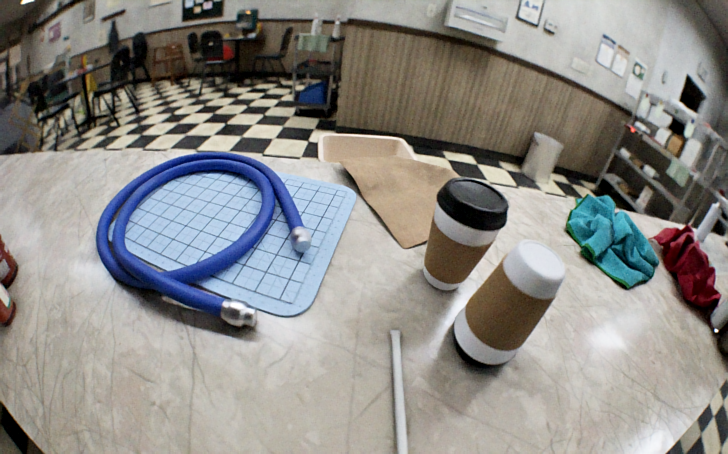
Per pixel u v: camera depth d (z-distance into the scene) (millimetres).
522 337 183
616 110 2265
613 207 452
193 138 2071
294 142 2227
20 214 187
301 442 145
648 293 314
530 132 2472
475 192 235
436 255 252
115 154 377
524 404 185
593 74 2052
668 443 115
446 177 405
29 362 76
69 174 301
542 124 2416
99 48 3028
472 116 2377
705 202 1548
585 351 229
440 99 2277
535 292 164
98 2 2352
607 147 2555
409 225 339
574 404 181
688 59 1670
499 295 181
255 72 4137
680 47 1611
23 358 73
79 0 2045
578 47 1903
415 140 2512
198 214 298
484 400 188
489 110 2340
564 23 1778
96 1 2311
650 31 1618
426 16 1835
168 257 238
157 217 278
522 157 2644
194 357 172
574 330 252
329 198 368
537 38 1900
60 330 126
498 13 1703
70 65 2751
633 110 2244
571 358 223
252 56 3954
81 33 2601
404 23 1871
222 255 239
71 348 122
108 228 241
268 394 168
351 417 167
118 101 2893
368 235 328
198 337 187
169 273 207
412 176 428
